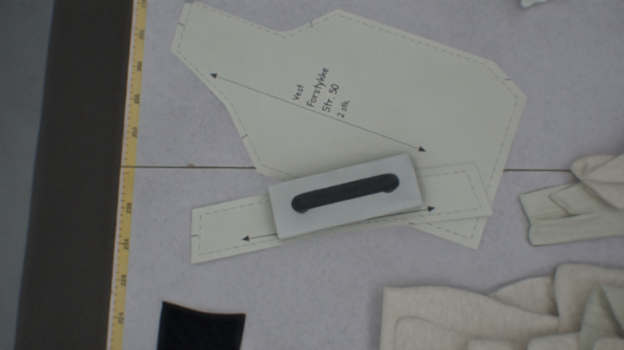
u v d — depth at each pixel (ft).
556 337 1.894
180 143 2.195
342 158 2.155
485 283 2.056
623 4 2.228
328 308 2.061
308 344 2.041
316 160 2.157
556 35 2.215
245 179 2.160
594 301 1.914
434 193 2.112
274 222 2.116
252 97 2.212
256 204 2.131
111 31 5.446
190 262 2.111
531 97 2.174
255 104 2.207
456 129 2.158
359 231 2.107
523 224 2.089
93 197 5.157
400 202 2.053
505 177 2.122
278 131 2.184
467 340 1.965
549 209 2.085
